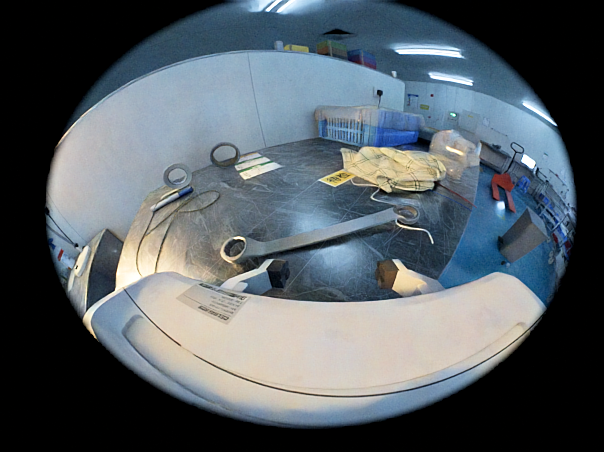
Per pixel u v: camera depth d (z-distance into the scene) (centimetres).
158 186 39.6
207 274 14.5
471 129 234.8
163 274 5.1
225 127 42.7
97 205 20.7
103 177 19.7
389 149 32.7
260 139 53.8
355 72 47.5
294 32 71.8
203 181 36.2
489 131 189.4
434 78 187.4
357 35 73.8
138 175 31.5
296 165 37.7
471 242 86.4
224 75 27.3
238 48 95.6
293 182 30.4
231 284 6.4
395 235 17.8
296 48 38.2
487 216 106.0
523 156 113.7
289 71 36.8
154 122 25.1
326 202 24.3
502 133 149.1
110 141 15.8
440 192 24.9
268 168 37.5
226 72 26.7
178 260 15.8
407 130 49.1
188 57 66.0
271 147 56.4
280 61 31.6
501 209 110.0
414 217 18.2
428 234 17.1
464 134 274.5
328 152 45.2
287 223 21.0
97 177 17.2
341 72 45.2
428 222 18.9
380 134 41.4
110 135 14.5
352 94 57.8
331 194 26.0
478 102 155.7
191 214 24.3
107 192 23.4
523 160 119.2
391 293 11.8
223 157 50.1
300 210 23.1
